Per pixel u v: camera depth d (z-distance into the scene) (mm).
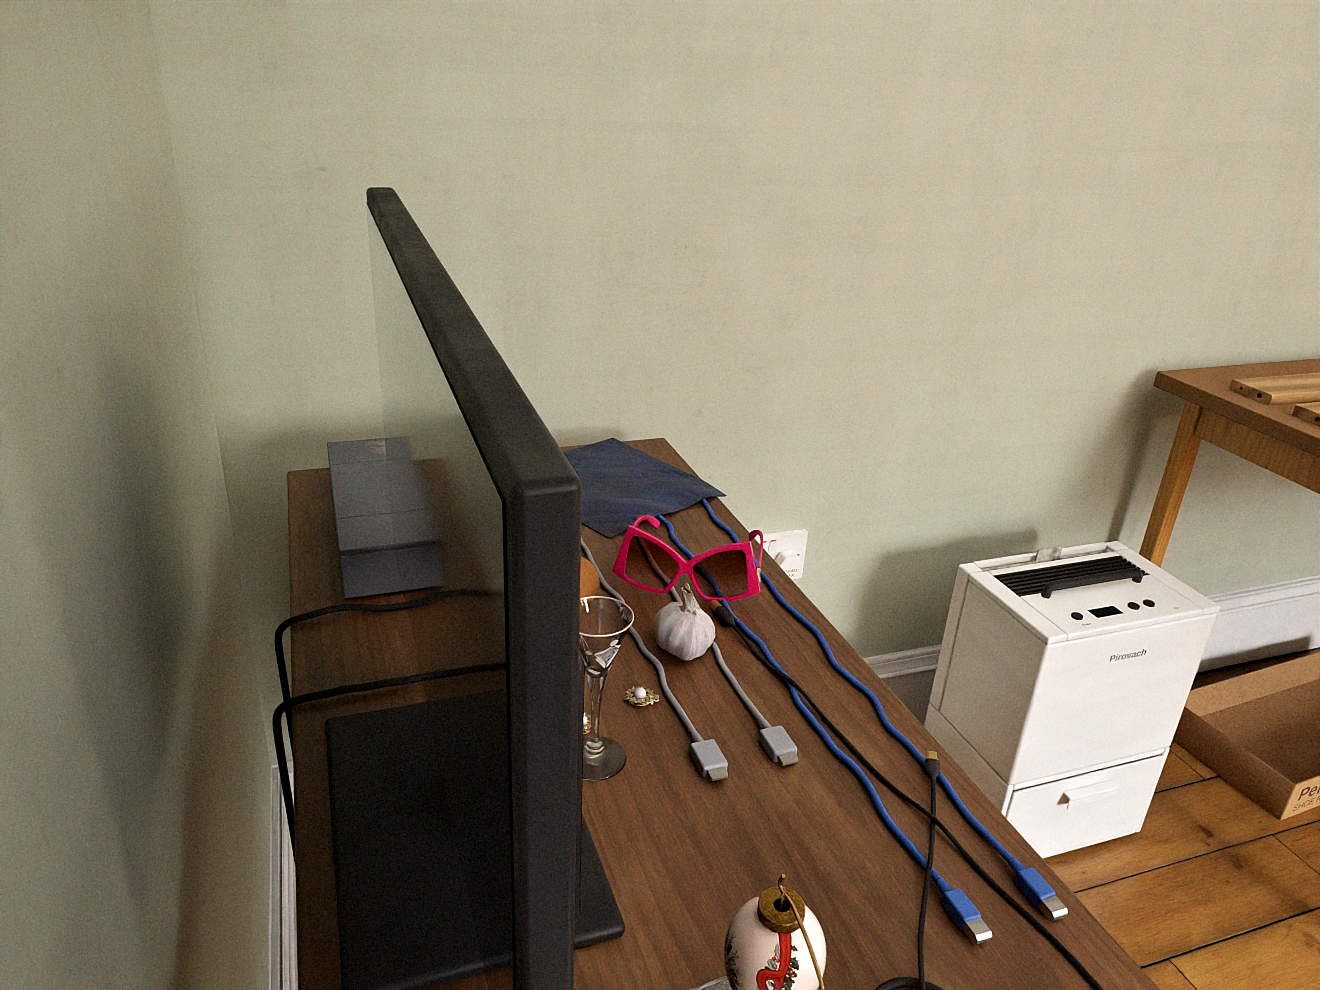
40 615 432
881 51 1304
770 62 1260
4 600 388
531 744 322
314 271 1180
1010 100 1402
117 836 523
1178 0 1425
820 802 722
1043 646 1389
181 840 700
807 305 1434
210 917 787
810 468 1565
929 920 630
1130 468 1821
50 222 523
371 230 712
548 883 353
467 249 1231
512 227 1238
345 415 1270
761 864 665
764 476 1541
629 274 1319
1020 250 1521
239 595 1280
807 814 710
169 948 621
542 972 372
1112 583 1530
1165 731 1578
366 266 1198
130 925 530
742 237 1352
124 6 857
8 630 389
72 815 447
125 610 601
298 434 1259
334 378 1244
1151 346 1705
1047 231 1523
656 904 630
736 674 861
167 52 1035
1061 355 1643
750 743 778
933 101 1362
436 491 467
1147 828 1713
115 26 798
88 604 515
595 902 614
